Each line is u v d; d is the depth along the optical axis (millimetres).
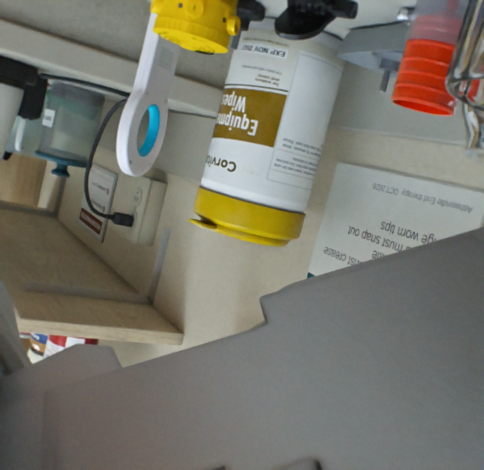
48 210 1782
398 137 634
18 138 1426
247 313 821
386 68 540
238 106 592
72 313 914
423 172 598
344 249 674
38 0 752
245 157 588
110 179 1350
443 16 228
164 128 641
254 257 827
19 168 1854
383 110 634
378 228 635
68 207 1613
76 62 779
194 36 413
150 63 570
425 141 602
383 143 651
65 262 1213
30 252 1220
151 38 568
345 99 689
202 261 949
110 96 1168
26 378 54
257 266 818
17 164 1849
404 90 234
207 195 609
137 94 569
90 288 1022
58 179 1741
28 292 960
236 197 595
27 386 53
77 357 55
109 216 1098
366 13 488
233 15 428
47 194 1820
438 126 569
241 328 827
